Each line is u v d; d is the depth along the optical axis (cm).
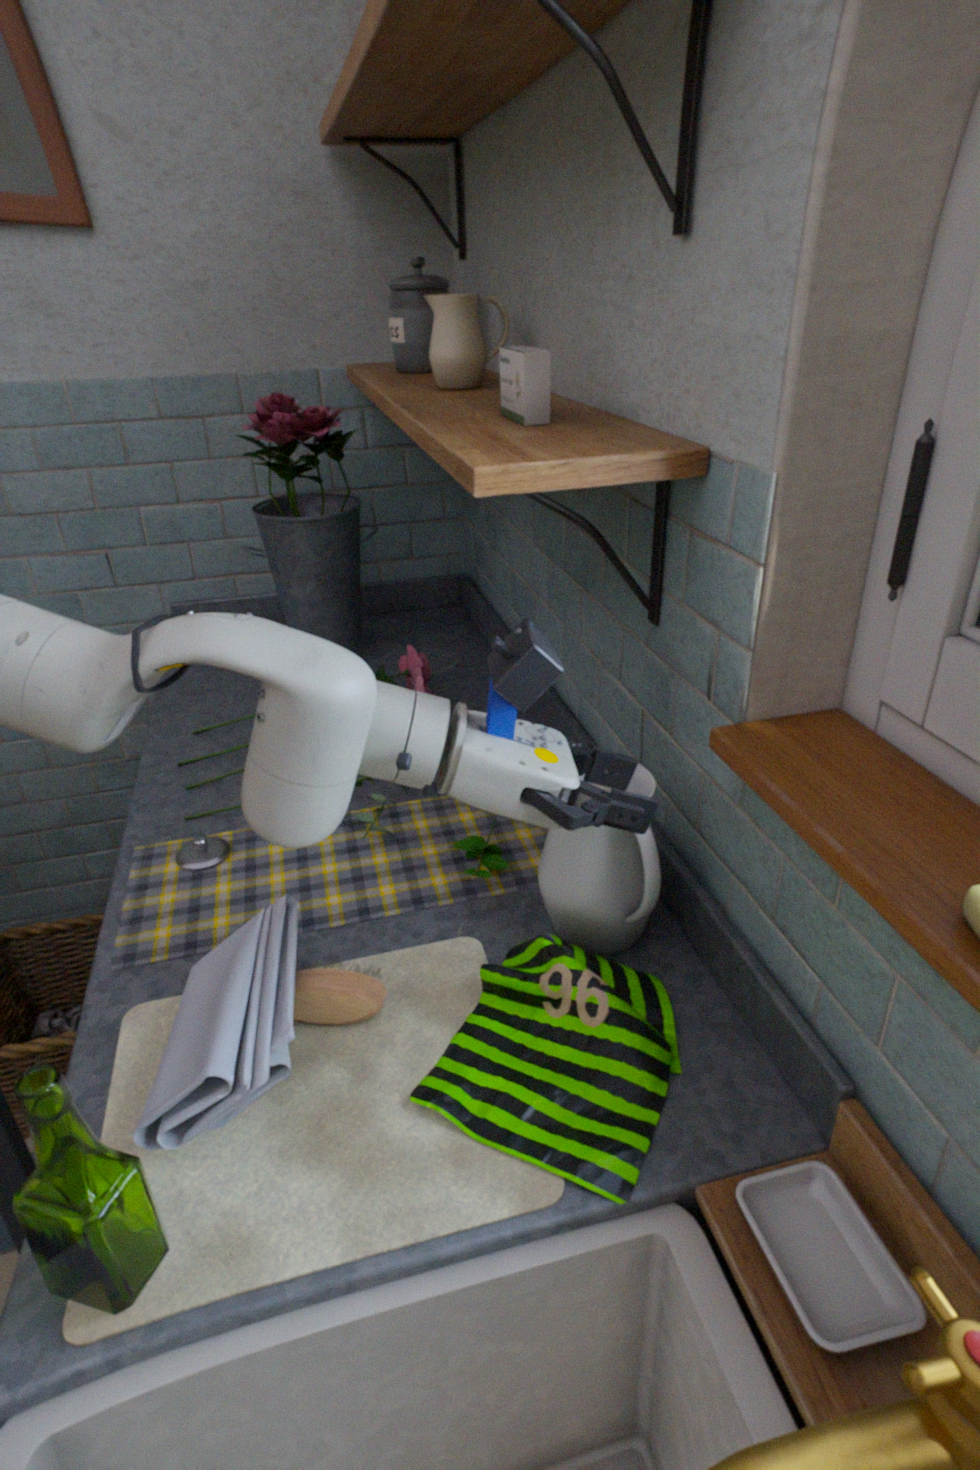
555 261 108.2
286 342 160.1
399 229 156.3
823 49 56.8
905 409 66.7
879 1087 65.7
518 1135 71.5
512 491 73.0
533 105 107.9
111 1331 60.0
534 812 64.7
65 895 202.3
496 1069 77.2
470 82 103.8
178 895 101.9
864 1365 57.2
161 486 165.9
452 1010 84.1
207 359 158.2
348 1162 70.2
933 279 62.4
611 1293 68.8
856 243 60.9
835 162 58.1
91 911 206.1
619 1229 66.5
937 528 64.4
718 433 75.2
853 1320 58.8
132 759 190.7
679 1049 79.6
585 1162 68.9
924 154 59.4
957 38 57.1
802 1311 57.7
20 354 150.9
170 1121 67.8
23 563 166.3
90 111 139.4
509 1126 72.2
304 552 148.8
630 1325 71.8
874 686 75.1
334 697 52.7
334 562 151.6
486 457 74.8
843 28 55.3
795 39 59.3
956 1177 58.8
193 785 123.5
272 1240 64.7
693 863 93.1
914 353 65.0
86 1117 75.3
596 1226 66.8
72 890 202.2
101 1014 85.8
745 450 71.3
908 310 64.1
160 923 97.5
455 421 94.0
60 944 198.8
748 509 71.5
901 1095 63.1
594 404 102.4
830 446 67.7
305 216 151.8
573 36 66.9
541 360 86.7
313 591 153.1
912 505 65.4
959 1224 59.5
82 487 162.5
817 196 58.9
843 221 59.9
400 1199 67.2
